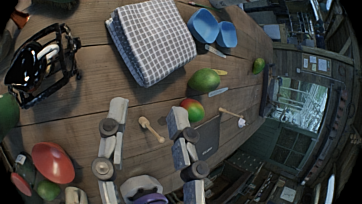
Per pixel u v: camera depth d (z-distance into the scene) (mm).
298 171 1379
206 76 290
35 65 68
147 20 197
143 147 322
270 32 1808
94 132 234
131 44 181
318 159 965
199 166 66
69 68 175
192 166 65
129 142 294
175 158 78
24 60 61
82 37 175
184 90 364
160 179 390
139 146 314
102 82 228
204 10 295
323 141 987
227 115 547
